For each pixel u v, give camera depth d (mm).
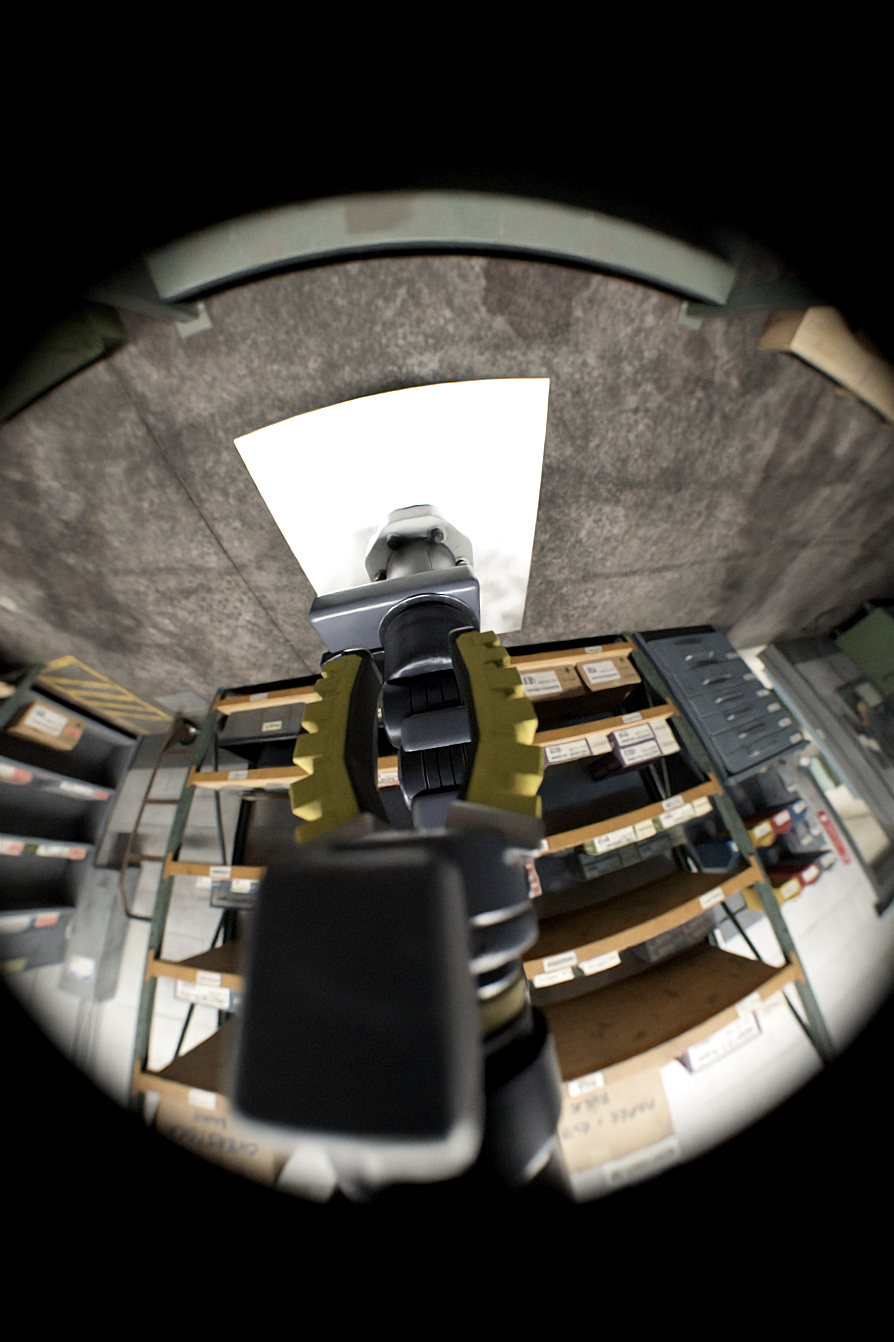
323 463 254
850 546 905
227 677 1180
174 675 1083
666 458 618
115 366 253
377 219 172
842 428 438
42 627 638
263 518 638
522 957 653
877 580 1214
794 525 807
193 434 416
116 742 1385
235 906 784
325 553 352
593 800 1254
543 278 293
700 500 734
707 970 603
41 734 840
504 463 286
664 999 561
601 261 222
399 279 285
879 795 979
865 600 1472
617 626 1325
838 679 1564
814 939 637
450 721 187
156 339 251
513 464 288
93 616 695
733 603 1276
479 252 257
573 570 983
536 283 301
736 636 1633
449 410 230
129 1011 568
